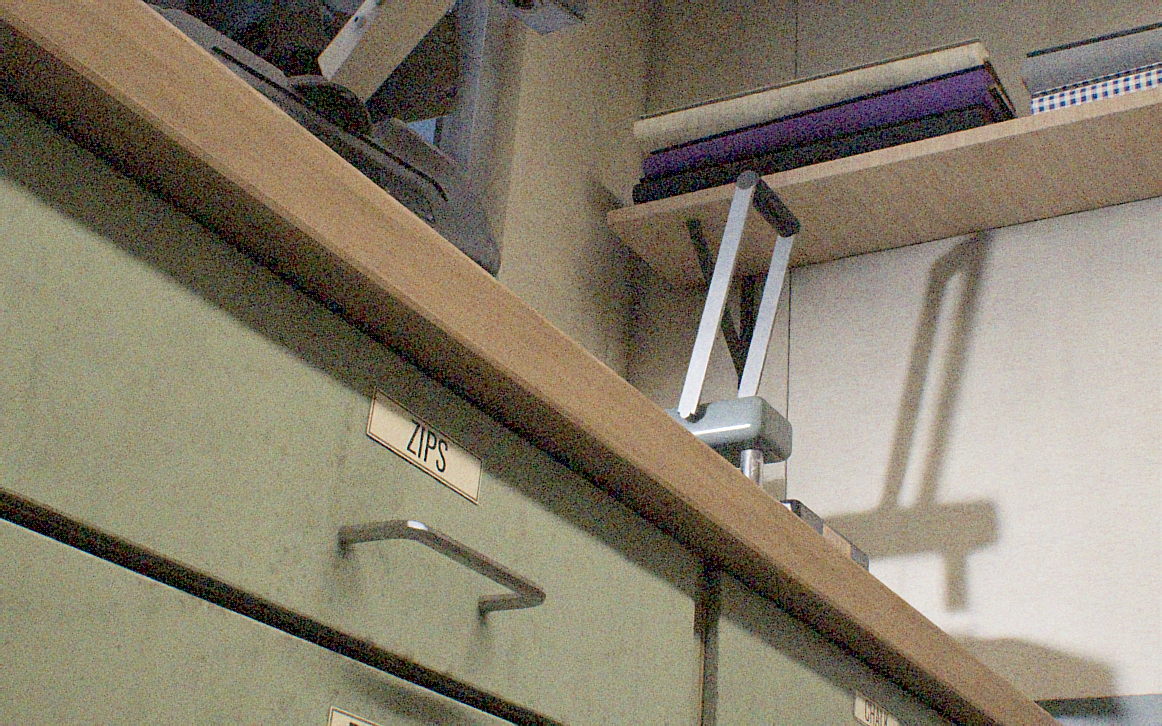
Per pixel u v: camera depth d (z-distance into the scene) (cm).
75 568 46.8
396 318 60.7
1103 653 172.6
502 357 64.9
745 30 234.9
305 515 56.1
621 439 72.6
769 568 85.8
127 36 49.0
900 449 194.6
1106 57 180.0
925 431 193.9
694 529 80.8
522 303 66.9
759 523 84.4
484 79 206.0
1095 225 193.7
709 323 169.7
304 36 76.4
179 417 51.5
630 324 223.5
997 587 181.5
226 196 53.1
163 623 49.5
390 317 60.7
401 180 76.4
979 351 194.6
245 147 53.0
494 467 67.1
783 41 230.4
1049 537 180.8
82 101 48.4
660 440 75.9
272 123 54.4
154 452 50.3
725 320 207.2
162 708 48.9
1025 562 181.0
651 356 219.4
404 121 82.3
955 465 190.1
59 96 48.2
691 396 167.1
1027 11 211.3
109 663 47.4
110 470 48.6
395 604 59.8
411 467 62.0
